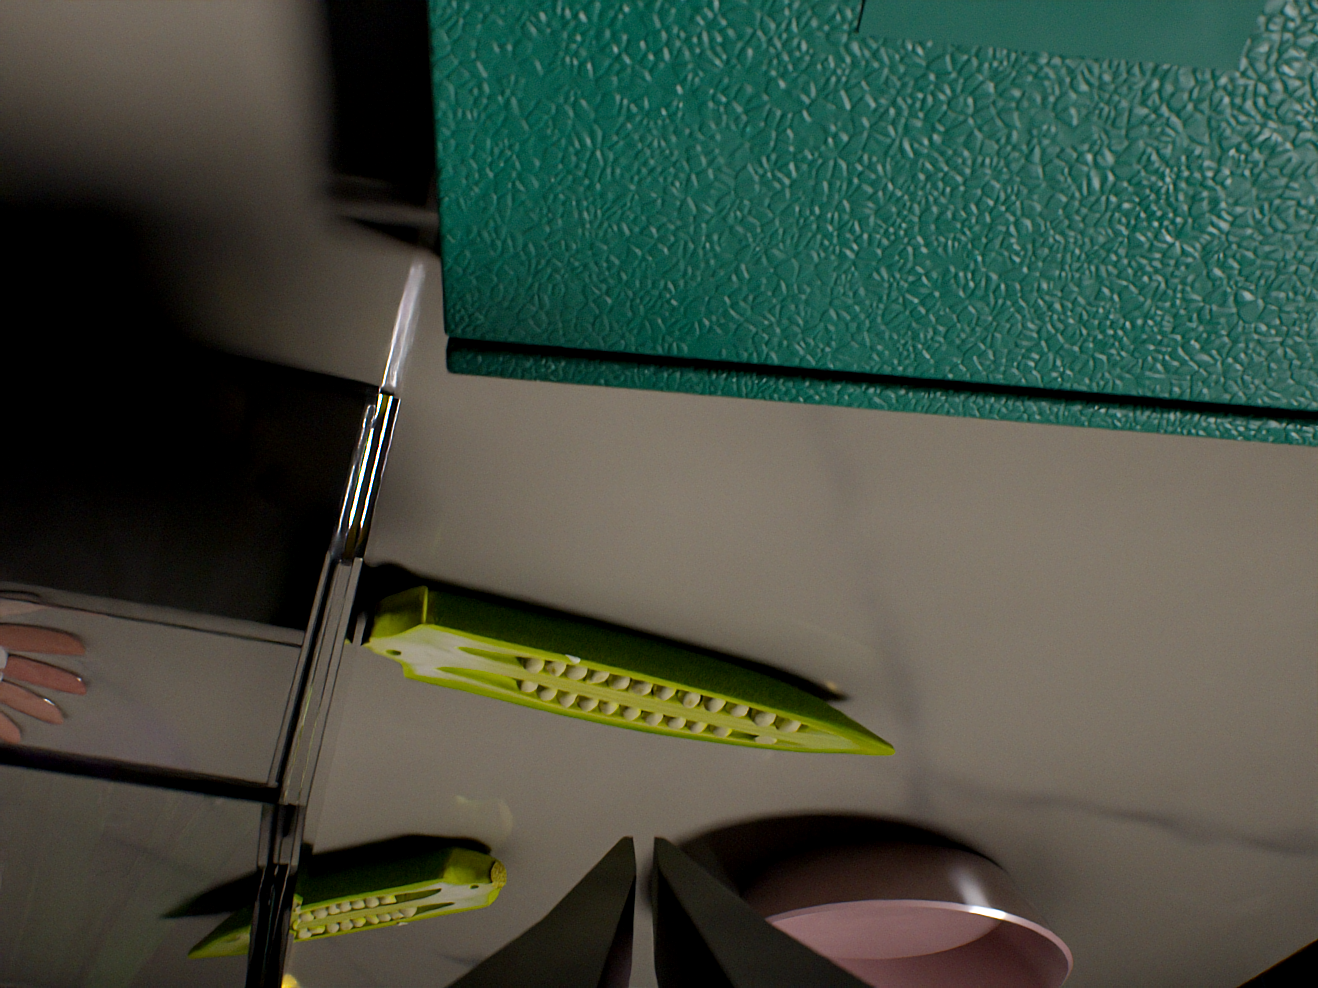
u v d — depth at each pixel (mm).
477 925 379
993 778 297
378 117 164
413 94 161
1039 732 280
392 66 158
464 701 278
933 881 306
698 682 249
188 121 166
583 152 140
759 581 240
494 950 395
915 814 312
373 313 191
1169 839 318
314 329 194
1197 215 144
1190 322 156
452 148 141
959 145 138
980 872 317
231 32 156
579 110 136
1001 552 230
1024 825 315
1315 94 132
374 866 340
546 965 144
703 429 208
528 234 150
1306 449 206
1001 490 217
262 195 174
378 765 302
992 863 328
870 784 301
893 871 309
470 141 140
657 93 134
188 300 190
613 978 159
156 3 153
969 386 169
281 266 184
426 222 177
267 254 182
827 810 312
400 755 298
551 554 235
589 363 166
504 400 204
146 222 179
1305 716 270
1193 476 212
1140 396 170
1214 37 127
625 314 159
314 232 179
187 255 183
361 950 399
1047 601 241
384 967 410
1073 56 129
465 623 237
